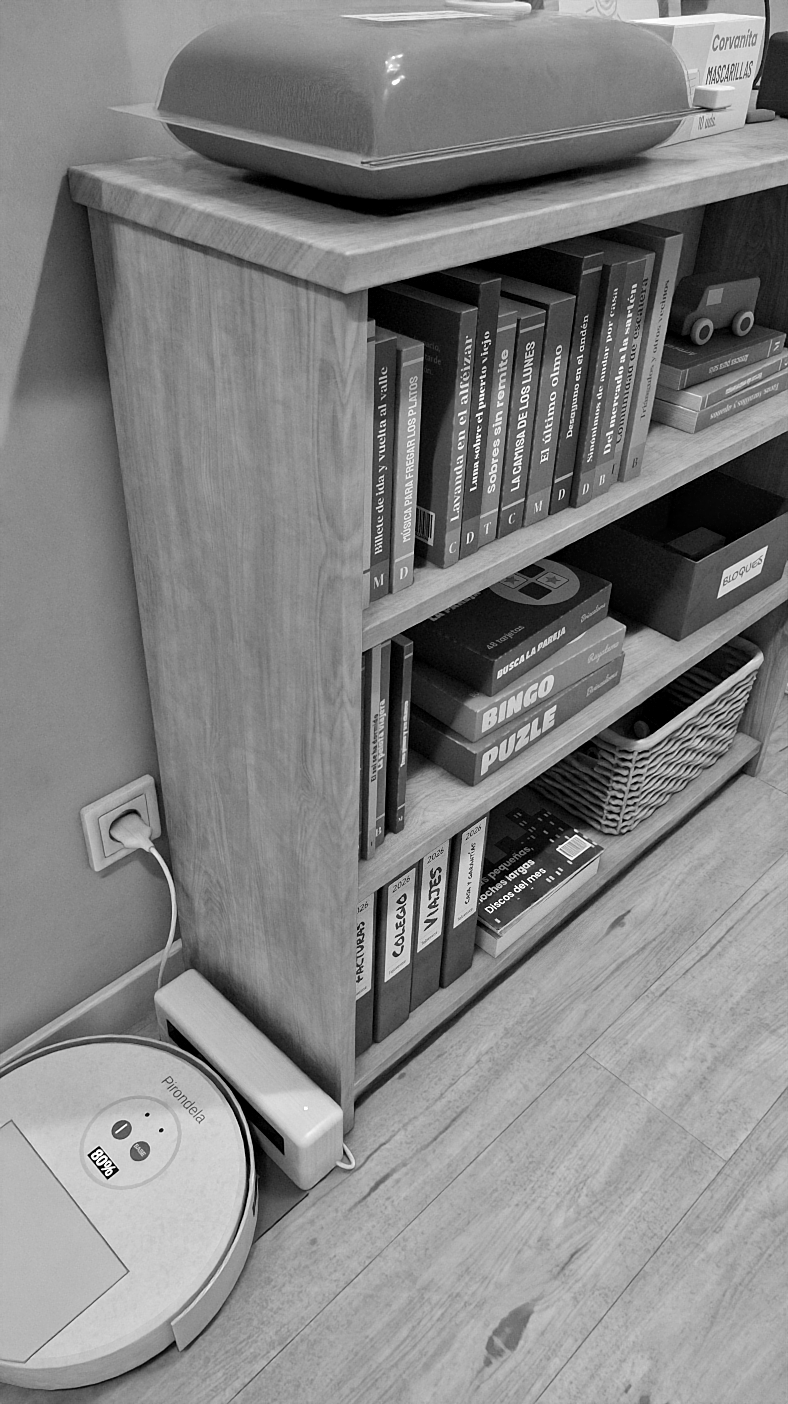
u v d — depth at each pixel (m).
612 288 0.859
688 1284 1.054
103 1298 0.950
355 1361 0.988
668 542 1.419
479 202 0.725
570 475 0.951
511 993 1.329
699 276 1.163
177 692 1.005
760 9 1.292
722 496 1.455
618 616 1.348
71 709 1.007
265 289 0.682
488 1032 1.282
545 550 0.933
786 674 1.564
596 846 1.378
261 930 1.089
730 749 1.622
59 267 0.807
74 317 0.833
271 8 0.837
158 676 1.020
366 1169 1.138
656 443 1.099
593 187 0.777
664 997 1.333
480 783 1.082
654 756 1.391
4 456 0.843
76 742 1.029
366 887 0.970
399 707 0.929
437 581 0.859
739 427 1.141
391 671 0.916
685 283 1.156
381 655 0.873
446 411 0.800
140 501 0.907
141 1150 1.056
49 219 0.785
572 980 1.349
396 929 1.089
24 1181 1.033
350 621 0.775
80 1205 1.015
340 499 0.714
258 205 0.696
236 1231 1.015
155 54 0.787
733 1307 1.038
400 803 0.998
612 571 1.337
